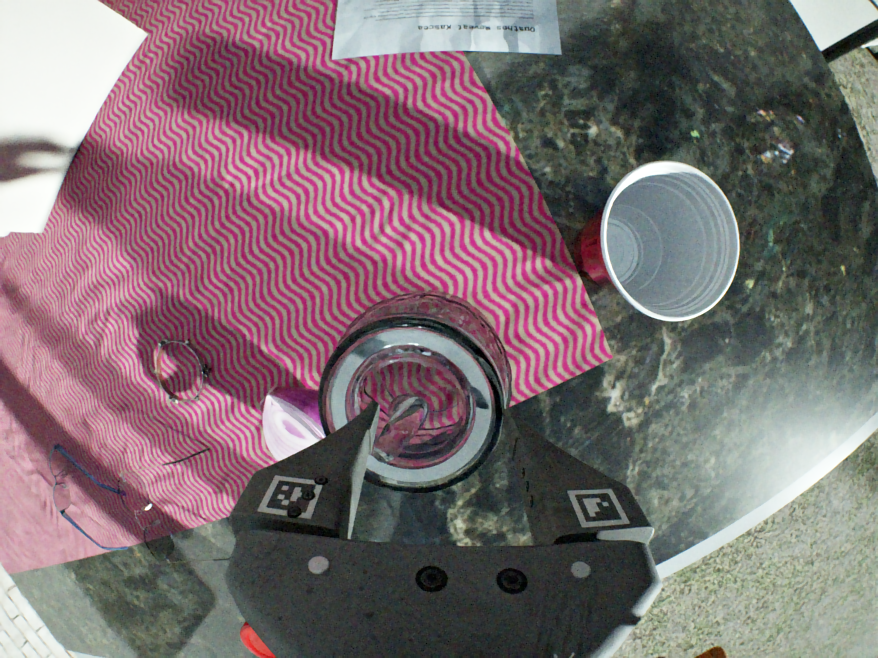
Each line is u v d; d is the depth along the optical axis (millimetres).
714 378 320
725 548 1165
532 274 316
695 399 324
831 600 1202
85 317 348
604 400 329
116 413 363
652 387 325
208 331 339
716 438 328
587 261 263
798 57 261
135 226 329
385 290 325
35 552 437
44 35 179
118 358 352
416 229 316
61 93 246
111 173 322
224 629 407
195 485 367
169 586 402
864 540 1140
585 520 113
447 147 304
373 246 320
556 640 71
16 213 279
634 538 111
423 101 299
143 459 369
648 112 290
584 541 110
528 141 301
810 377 313
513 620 76
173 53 299
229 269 330
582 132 297
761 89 274
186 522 377
